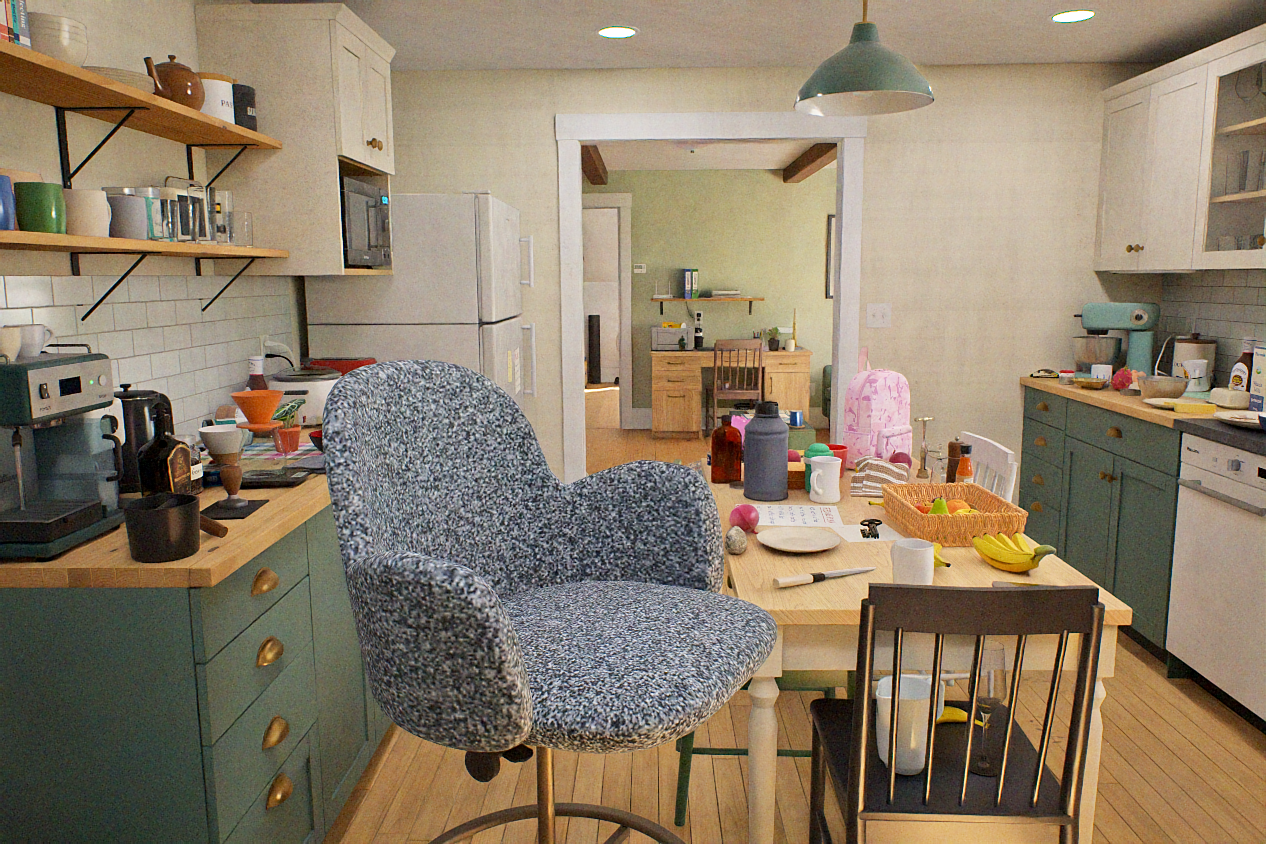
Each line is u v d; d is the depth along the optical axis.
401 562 1.096
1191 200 3.466
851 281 4.250
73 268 2.145
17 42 1.694
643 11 3.262
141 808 1.606
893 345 4.310
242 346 3.026
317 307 3.490
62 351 2.101
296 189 2.802
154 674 1.568
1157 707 2.963
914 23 3.443
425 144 4.210
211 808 1.605
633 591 1.487
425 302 3.480
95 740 1.588
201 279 2.752
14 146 1.957
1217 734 2.787
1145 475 3.270
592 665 1.202
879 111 2.495
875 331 4.301
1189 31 3.584
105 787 1.601
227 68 2.753
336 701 2.235
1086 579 1.933
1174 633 3.092
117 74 2.003
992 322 4.286
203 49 2.746
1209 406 3.129
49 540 1.569
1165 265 3.644
